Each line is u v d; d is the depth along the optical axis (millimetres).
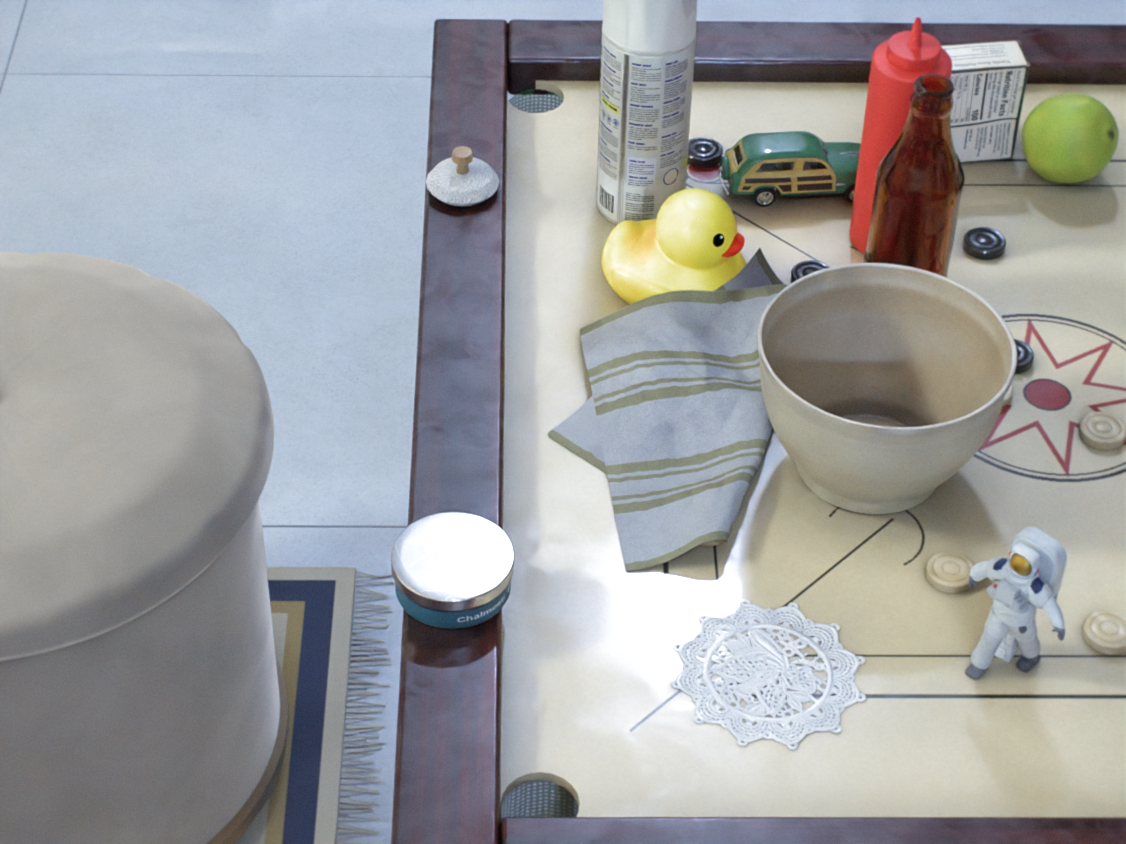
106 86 2887
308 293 2596
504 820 1269
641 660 1382
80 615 1679
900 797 1310
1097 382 1575
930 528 1469
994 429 1538
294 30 2988
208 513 1743
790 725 1347
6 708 1739
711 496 1463
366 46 2964
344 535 2317
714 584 1430
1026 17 3041
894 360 1528
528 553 1446
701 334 1578
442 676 1344
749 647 1390
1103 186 1740
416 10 3028
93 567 1690
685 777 1318
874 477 1416
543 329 1606
